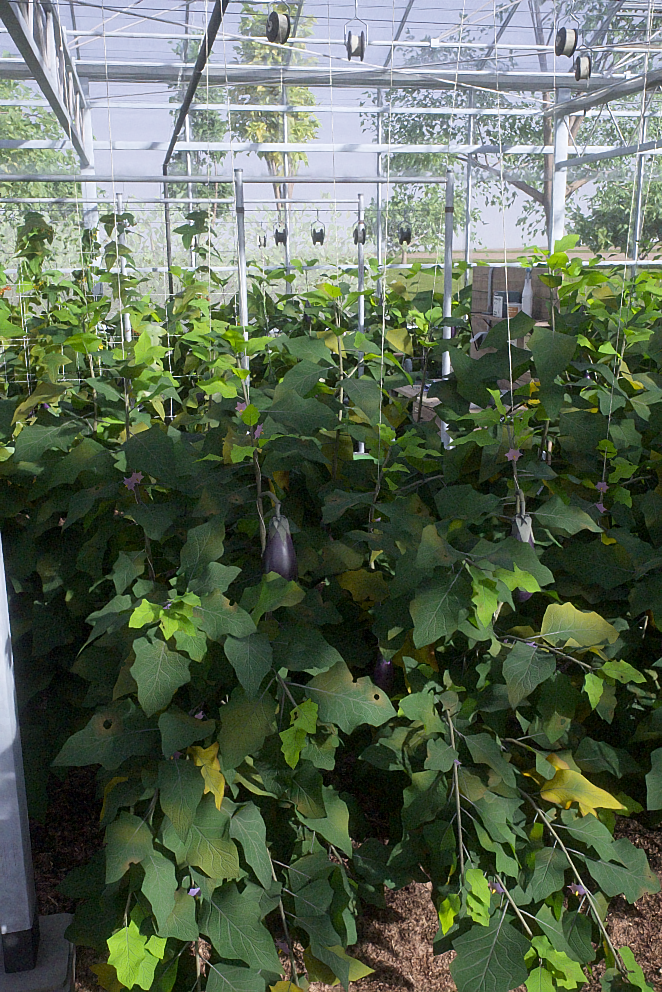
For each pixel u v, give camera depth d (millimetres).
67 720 2641
